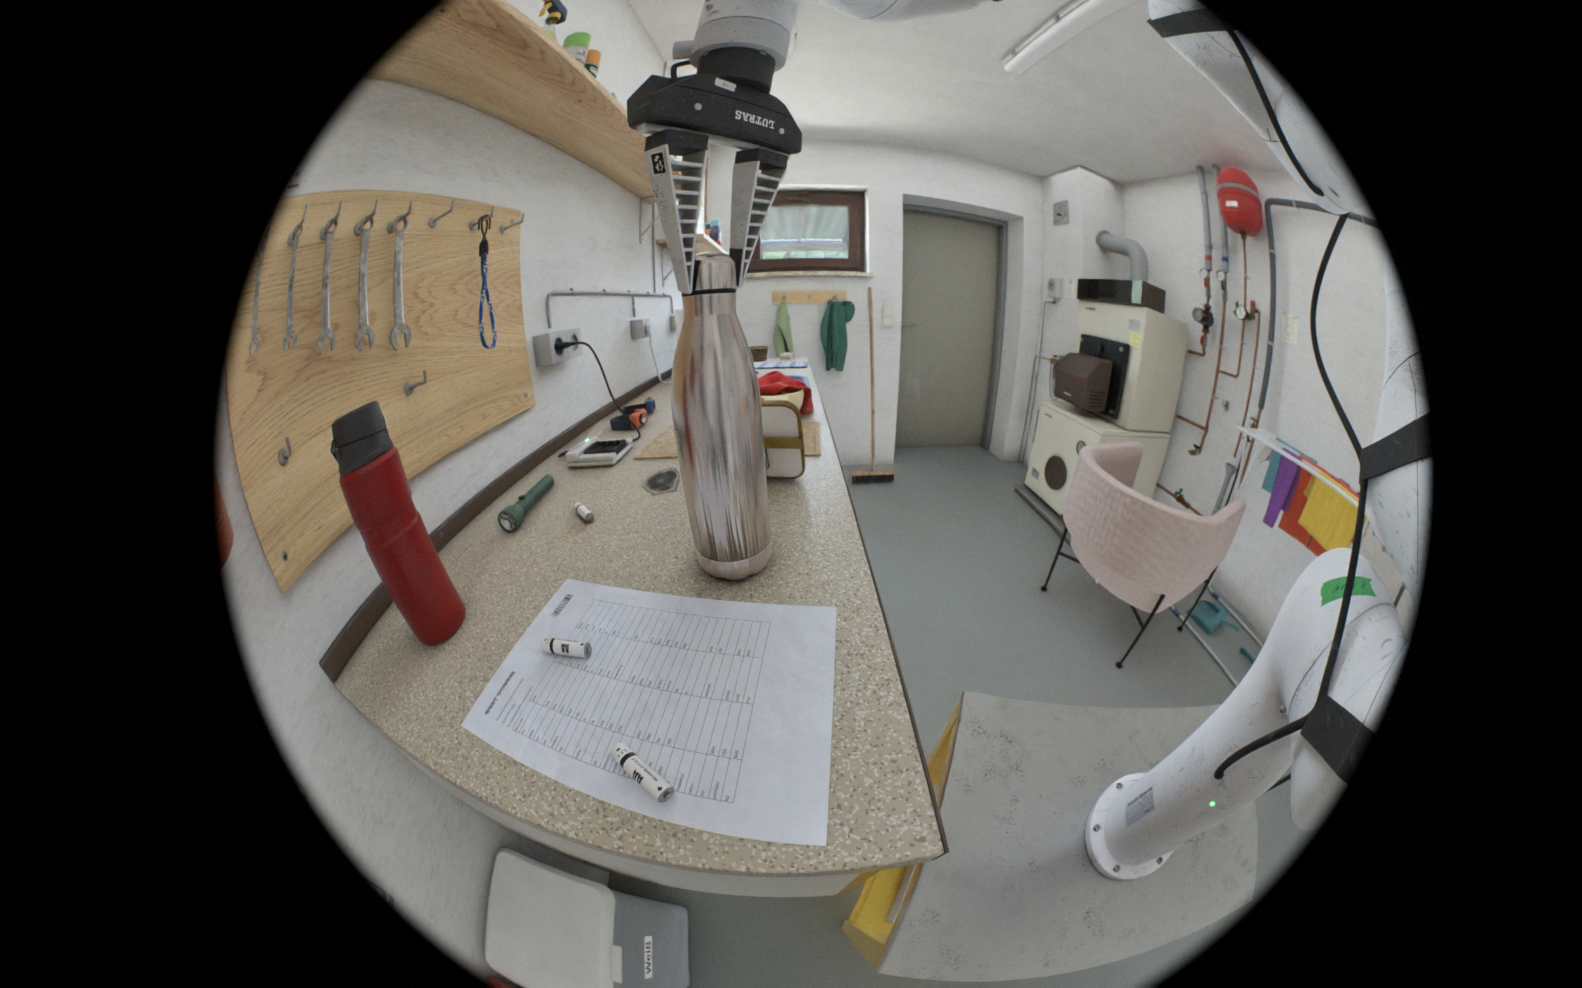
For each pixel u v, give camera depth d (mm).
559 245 632
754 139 208
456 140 206
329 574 137
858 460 2880
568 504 496
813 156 1905
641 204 1028
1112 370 1647
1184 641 1061
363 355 189
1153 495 1898
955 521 2132
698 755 193
